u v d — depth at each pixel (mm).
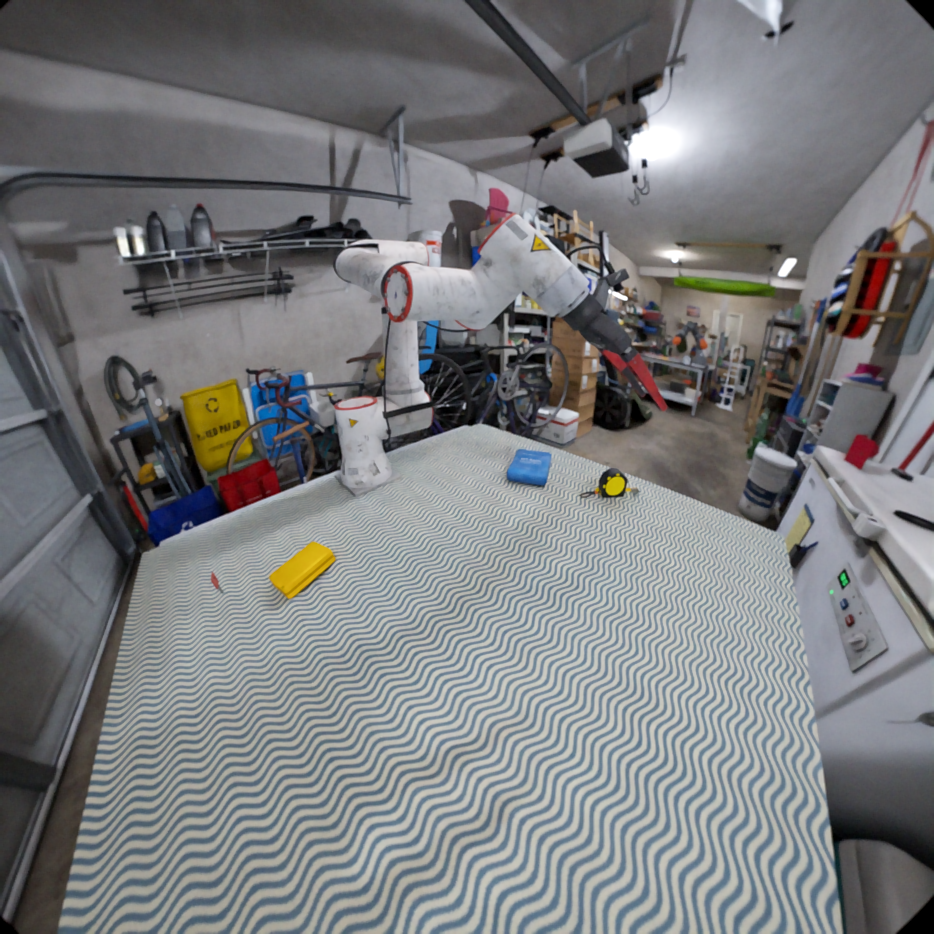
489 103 1326
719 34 582
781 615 313
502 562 543
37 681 427
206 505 1498
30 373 682
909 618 173
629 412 3027
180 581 434
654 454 2576
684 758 191
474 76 1081
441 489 786
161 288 1221
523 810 178
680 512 631
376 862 138
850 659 230
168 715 218
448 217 2448
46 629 529
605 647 355
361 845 149
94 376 1094
